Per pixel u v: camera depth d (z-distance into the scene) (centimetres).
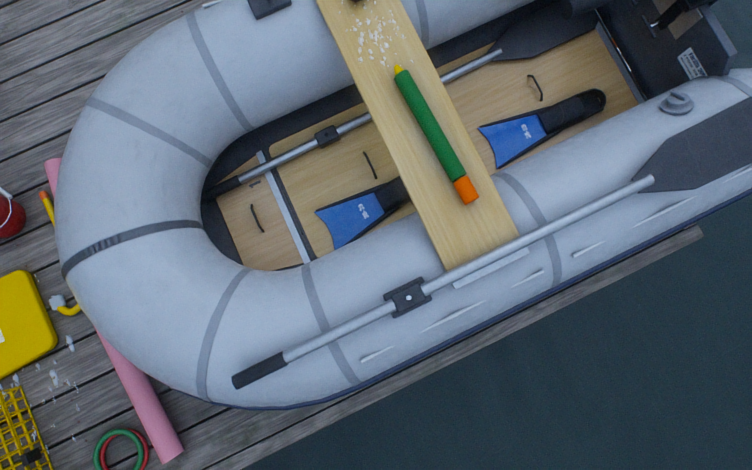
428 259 103.9
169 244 106.0
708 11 112.3
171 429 127.5
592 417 173.9
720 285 180.4
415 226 109.9
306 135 140.8
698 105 110.6
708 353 176.9
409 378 132.7
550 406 174.5
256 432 130.9
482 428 173.7
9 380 133.1
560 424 173.6
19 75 146.9
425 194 103.5
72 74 145.8
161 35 113.1
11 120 143.8
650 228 110.5
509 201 107.1
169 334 99.8
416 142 105.2
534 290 110.4
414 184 103.8
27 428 131.3
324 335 96.8
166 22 148.1
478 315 108.3
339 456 172.5
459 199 103.3
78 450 130.4
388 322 102.3
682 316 178.9
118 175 104.7
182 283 103.1
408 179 104.0
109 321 101.3
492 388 175.6
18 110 144.2
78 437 130.9
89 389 132.7
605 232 106.7
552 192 106.1
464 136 105.3
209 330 100.4
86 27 148.0
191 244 110.2
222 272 109.5
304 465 172.1
